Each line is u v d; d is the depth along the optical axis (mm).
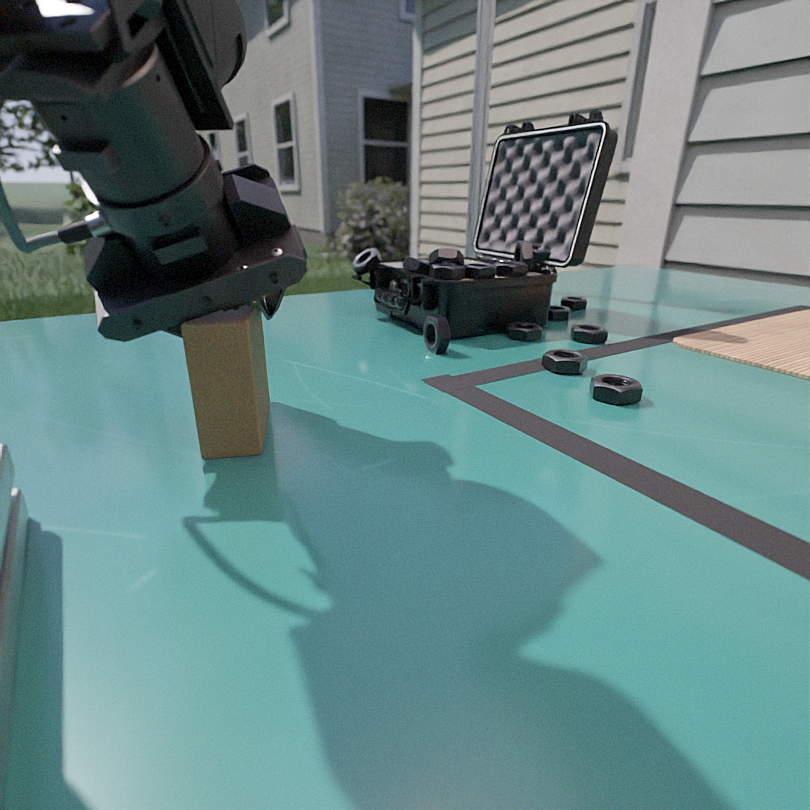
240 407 304
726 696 167
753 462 315
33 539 239
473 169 869
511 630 192
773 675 175
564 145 622
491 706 163
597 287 920
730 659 180
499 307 585
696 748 151
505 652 182
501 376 460
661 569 224
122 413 375
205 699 164
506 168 723
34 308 3954
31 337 567
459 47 4808
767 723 159
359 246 7197
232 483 286
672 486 288
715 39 1293
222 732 154
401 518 257
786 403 407
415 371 472
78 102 199
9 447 324
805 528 253
